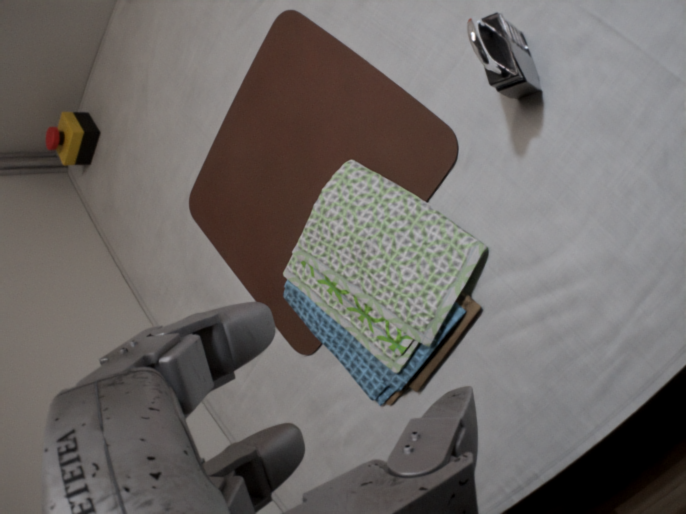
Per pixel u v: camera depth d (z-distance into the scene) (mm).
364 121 461
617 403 351
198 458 109
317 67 486
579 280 364
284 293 534
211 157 598
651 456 1015
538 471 398
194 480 90
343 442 530
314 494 108
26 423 506
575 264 364
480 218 409
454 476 105
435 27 408
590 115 341
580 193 355
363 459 516
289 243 536
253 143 552
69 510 76
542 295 384
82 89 807
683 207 307
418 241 421
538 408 394
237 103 561
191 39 607
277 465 199
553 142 363
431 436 124
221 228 601
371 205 438
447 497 104
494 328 412
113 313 709
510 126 382
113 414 101
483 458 430
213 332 183
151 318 735
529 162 377
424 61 419
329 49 474
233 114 567
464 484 107
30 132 788
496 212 399
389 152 449
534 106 367
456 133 411
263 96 535
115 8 727
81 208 833
